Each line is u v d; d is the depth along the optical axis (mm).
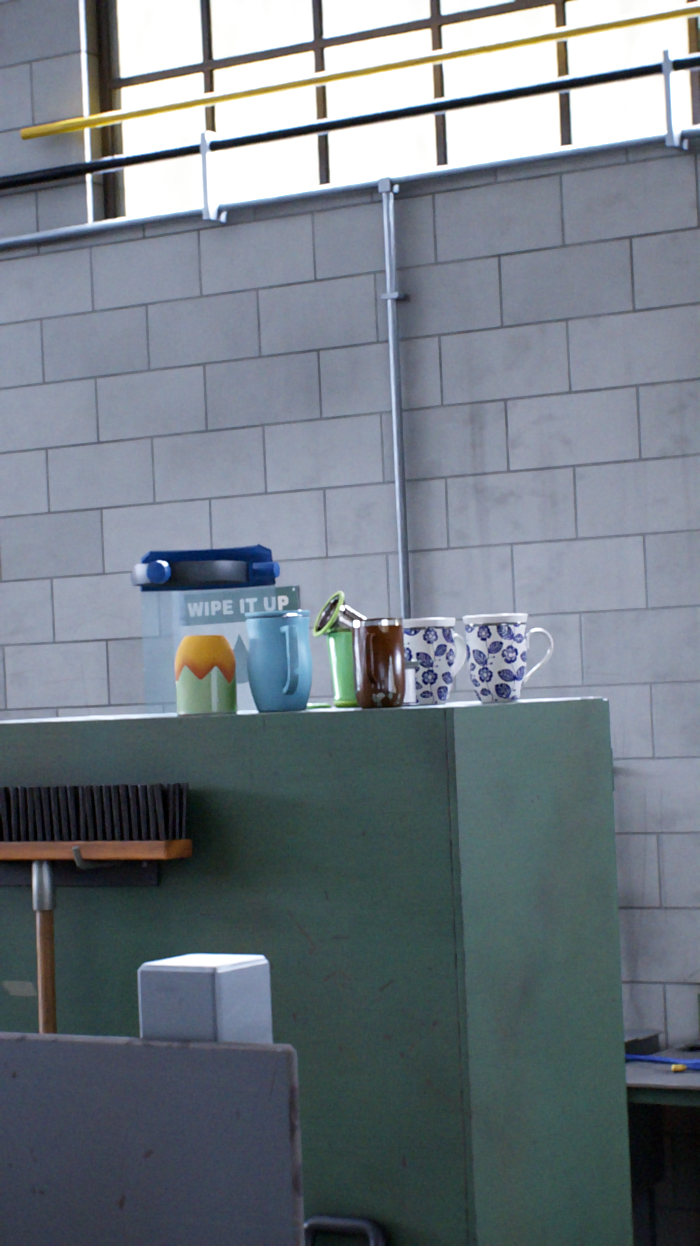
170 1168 1071
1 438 8262
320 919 3423
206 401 7849
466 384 7383
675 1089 6265
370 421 7549
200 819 3522
